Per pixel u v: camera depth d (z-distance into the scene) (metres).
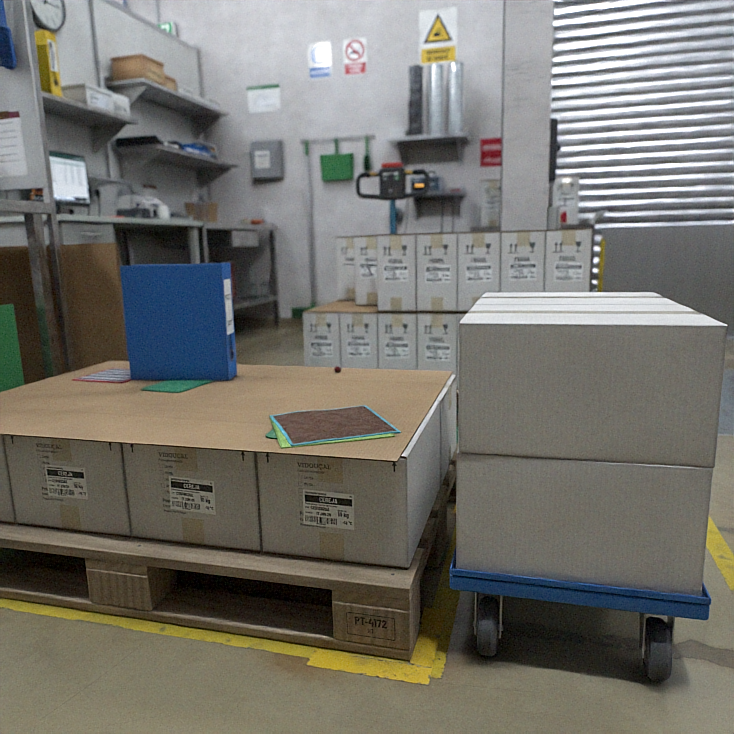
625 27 4.356
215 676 1.067
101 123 3.965
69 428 1.286
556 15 4.466
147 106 4.583
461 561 1.068
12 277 2.333
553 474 0.995
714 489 1.797
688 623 1.180
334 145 5.093
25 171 2.135
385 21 4.798
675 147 4.402
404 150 4.952
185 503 1.216
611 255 4.508
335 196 5.176
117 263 2.208
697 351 0.904
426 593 1.302
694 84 4.306
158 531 1.249
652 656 0.995
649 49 4.344
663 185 4.462
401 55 4.817
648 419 0.940
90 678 1.069
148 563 1.199
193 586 1.351
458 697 1.004
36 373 2.378
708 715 0.953
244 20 5.082
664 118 4.388
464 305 2.407
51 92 3.290
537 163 3.349
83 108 3.532
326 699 1.006
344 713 0.975
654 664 0.993
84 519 1.294
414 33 4.761
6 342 2.096
